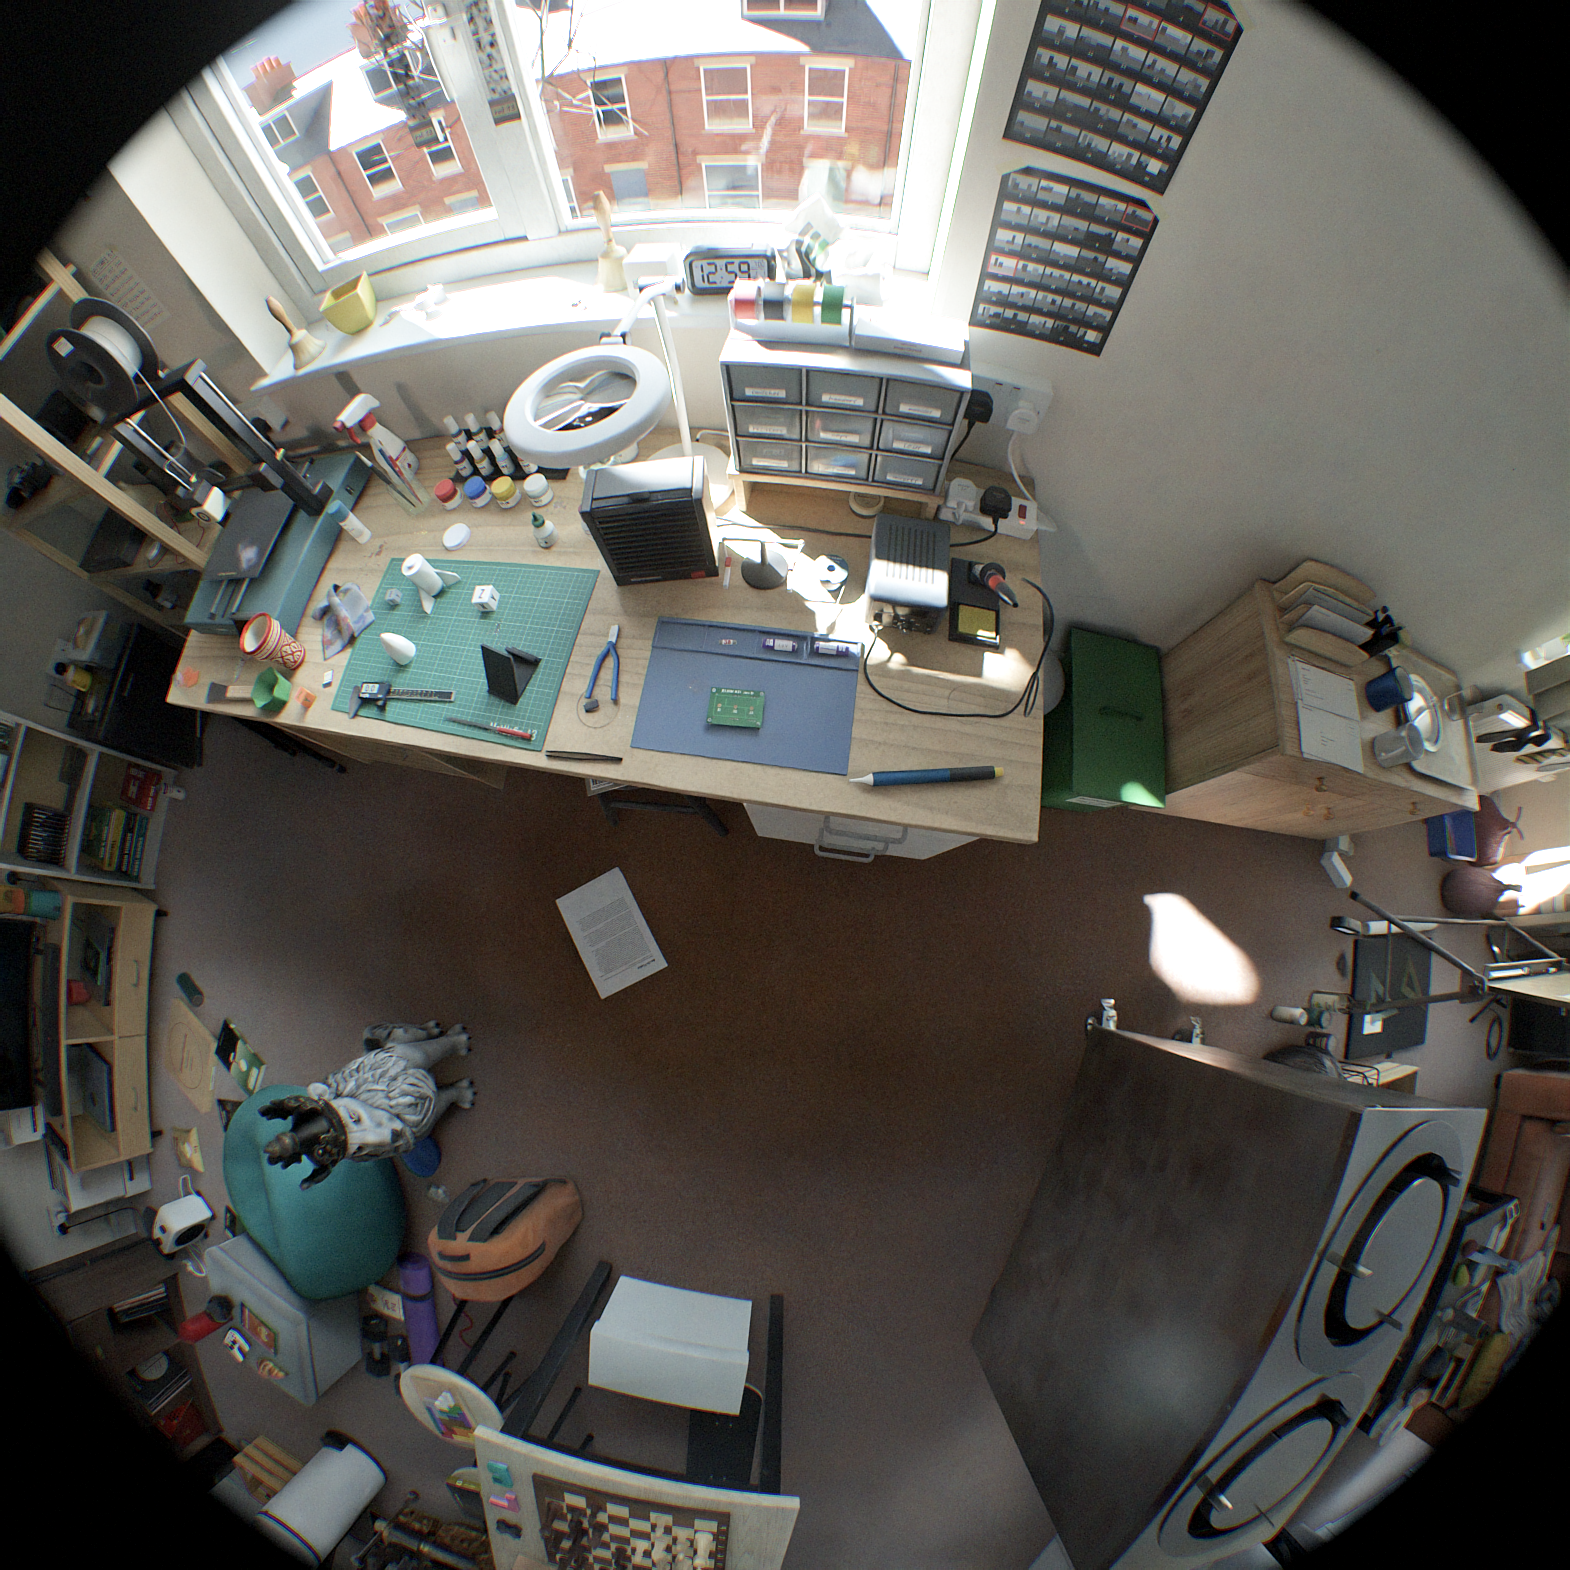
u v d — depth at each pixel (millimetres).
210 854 1427
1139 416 684
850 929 1438
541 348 715
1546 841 1131
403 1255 1116
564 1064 1339
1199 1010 1380
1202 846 1494
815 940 1431
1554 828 1092
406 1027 1282
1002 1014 1388
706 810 1305
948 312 603
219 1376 821
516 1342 1105
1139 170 330
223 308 478
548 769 751
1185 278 440
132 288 327
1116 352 589
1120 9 161
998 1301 1027
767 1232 1242
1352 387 460
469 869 1453
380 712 758
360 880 1433
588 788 1020
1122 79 235
